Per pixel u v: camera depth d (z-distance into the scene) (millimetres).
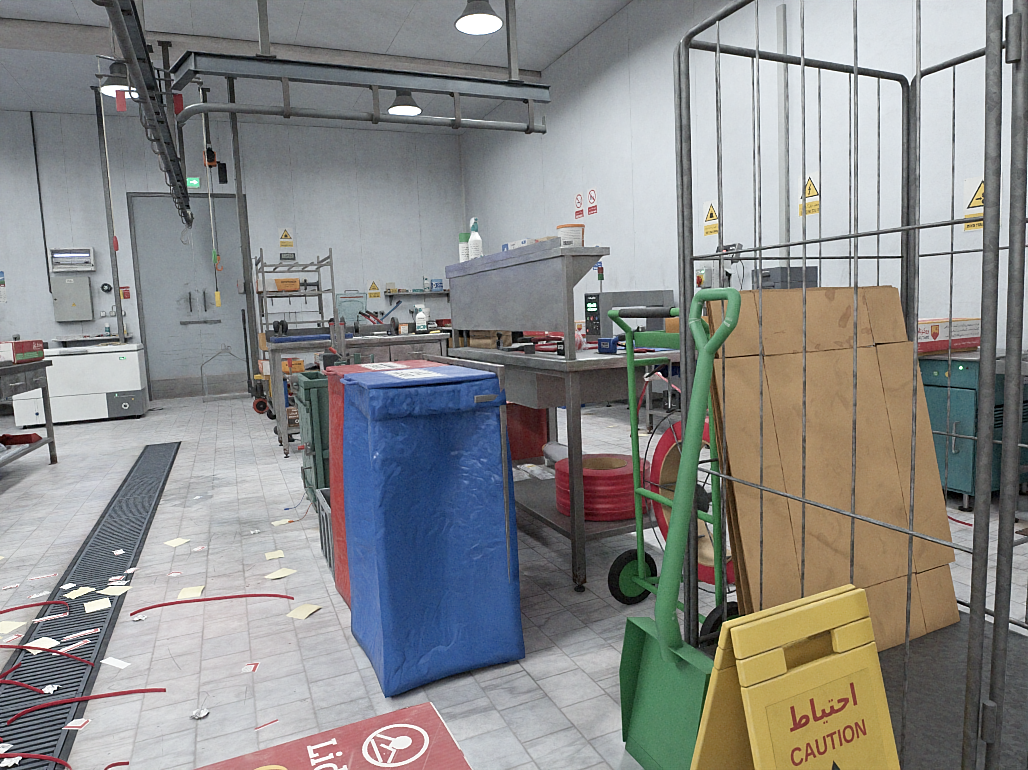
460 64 7776
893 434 1692
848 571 1568
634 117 6508
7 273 8648
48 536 3397
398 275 10787
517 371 2862
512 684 1867
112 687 1929
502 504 1928
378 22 6591
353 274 10494
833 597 1046
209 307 9740
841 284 4494
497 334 3134
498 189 9756
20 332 8763
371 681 1914
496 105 9488
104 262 9096
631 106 6537
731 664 1010
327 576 2718
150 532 3399
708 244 5691
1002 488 930
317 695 1853
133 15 3310
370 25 6650
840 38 4317
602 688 1825
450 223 11068
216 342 9818
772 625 985
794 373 1590
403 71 4614
